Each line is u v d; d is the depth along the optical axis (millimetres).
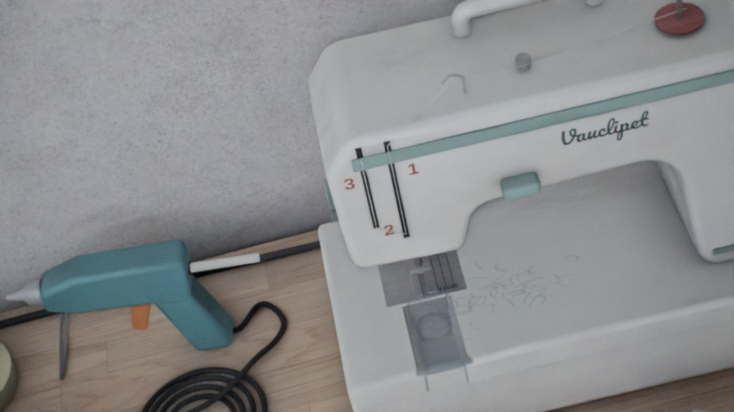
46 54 1060
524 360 980
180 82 1101
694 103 890
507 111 871
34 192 1145
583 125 887
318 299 1155
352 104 892
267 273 1186
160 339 1153
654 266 1006
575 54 892
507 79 885
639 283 997
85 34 1055
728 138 915
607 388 1016
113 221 1182
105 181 1152
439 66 905
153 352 1144
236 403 1091
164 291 1082
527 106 871
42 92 1082
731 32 884
